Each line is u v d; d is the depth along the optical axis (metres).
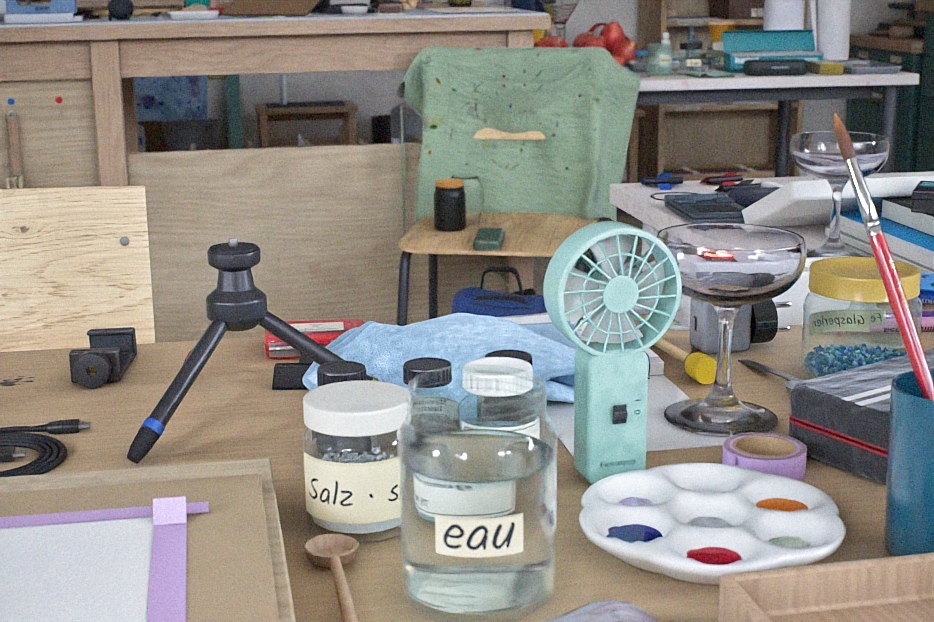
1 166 3.109
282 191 3.244
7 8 3.036
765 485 0.720
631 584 0.644
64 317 1.298
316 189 3.258
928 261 1.243
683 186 1.755
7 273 1.289
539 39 3.696
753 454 0.767
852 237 1.384
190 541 0.615
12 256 1.289
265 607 0.552
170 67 3.107
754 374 0.964
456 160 3.169
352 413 0.674
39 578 0.577
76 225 1.293
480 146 3.165
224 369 0.990
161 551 0.602
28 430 0.856
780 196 1.382
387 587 0.643
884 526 0.677
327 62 3.171
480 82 3.104
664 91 3.365
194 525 0.633
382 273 3.338
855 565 0.605
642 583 0.644
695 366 0.933
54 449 0.820
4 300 1.290
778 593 0.600
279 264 3.285
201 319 3.282
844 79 3.366
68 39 3.001
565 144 3.116
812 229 1.472
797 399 0.800
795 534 0.673
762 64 3.349
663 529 0.675
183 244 3.230
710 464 0.748
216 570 0.586
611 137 3.134
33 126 3.101
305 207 3.263
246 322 0.853
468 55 3.132
